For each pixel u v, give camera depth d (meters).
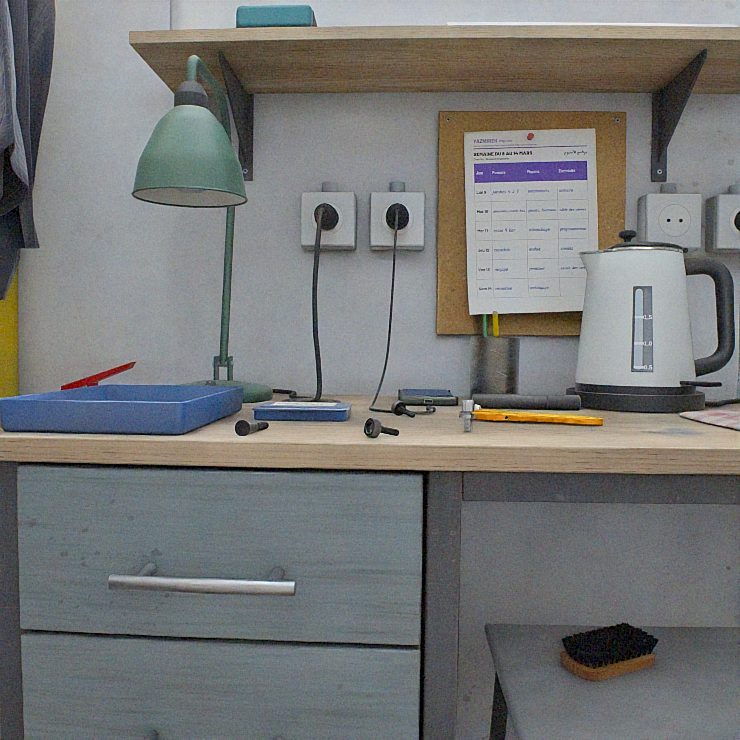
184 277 1.116
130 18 1.106
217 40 0.901
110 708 0.579
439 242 1.082
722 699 0.733
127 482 0.571
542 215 1.070
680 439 0.597
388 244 1.054
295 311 1.109
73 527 0.575
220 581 0.528
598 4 1.069
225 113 0.984
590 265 0.911
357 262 1.102
